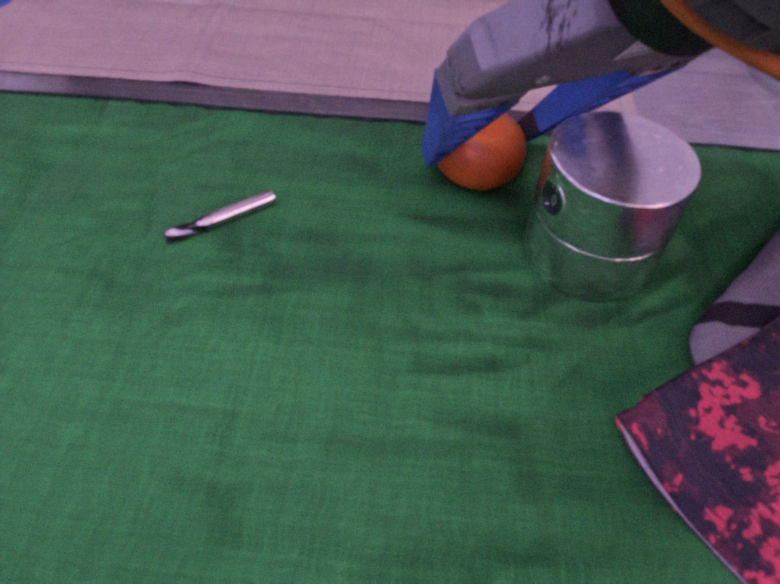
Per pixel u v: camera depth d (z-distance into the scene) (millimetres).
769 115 449
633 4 202
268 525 257
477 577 247
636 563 252
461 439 284
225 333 316
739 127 439
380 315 325
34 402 288
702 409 286
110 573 242
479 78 231
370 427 286
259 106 436
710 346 311
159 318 320
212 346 311
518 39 220
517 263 350
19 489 263
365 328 319
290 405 292
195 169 391
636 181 292
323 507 263
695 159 304
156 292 330
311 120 426
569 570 250
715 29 185
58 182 381
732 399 292
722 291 342
